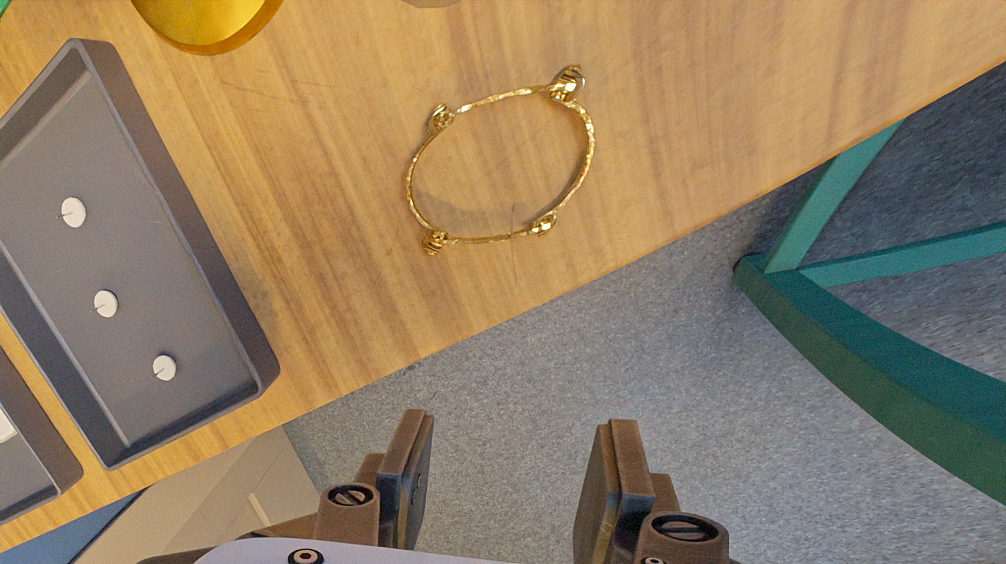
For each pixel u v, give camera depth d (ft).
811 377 3.352
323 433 4.422
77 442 1.460
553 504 4.100
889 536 3.616
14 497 1.615
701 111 0.839
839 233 3.106
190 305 1.182
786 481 3.599
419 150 0.919
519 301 0.994
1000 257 3.086
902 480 3.483
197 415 1.278
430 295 1.035
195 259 1.040
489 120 0.898
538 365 3.719
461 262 0.995
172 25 0.939
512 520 4.253
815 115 0.826
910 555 3.641
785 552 3.780
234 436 1.299
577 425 3.808
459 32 0.869
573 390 3.719
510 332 3.684
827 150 0.834
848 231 3.100
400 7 0.878
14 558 2.014
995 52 0.800
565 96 0.843
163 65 1.009
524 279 0.976
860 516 3.598
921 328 3.204
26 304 1.279
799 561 3.784
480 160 0.922
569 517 4.105
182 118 1.036
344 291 1.080
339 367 1.149
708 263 3.240
